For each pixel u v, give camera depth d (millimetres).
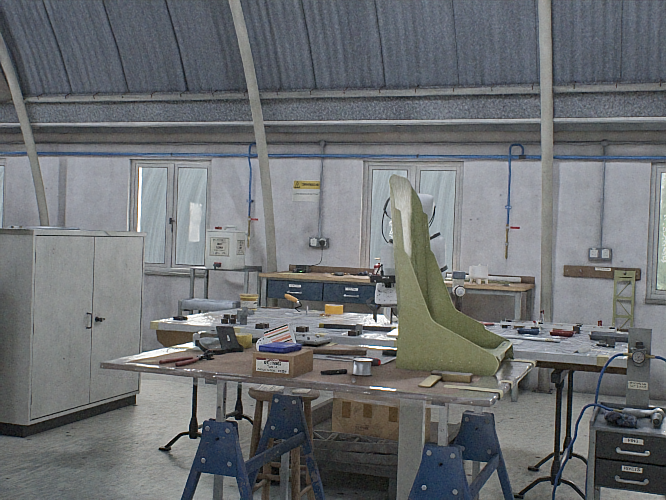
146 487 4298
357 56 7311
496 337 3357
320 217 8164
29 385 5187
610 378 7341
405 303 2992
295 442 3304
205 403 6391
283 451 3201
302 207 8258
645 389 3686
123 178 8912
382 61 7272
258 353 2794
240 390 5476
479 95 7115
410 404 3814
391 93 7293
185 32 7707
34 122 8676
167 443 5178
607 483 3332
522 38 6823
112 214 8959
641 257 7251
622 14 6501
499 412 6453
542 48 6641
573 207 7429
